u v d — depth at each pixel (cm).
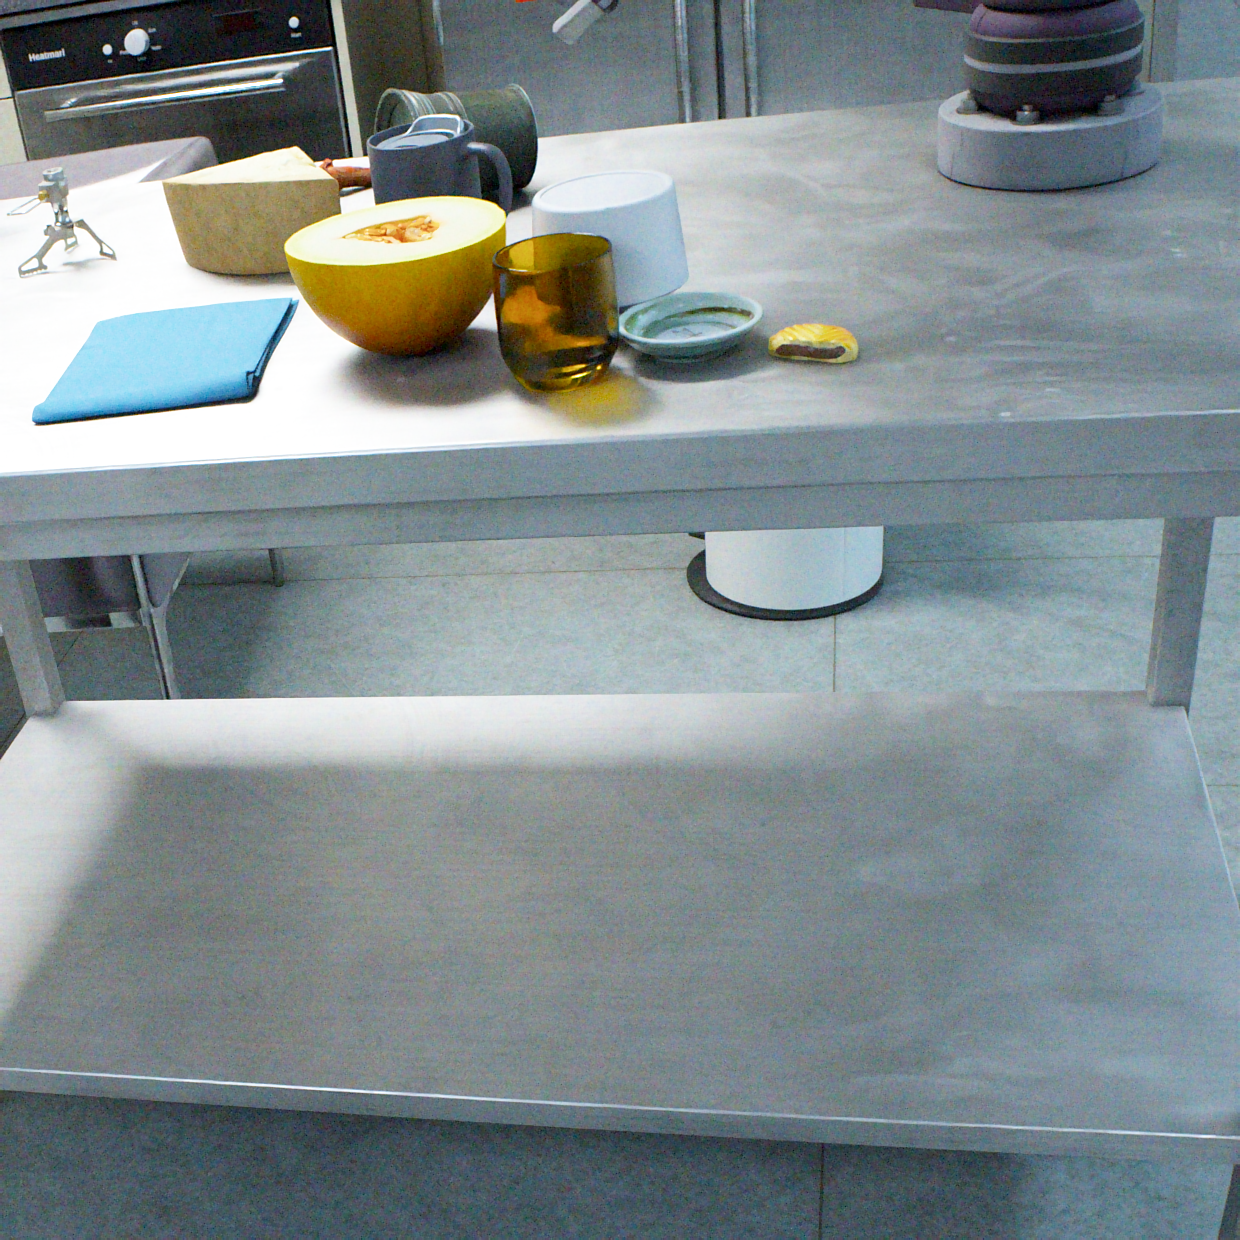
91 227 158.9
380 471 111.5
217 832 188.1
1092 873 156.3
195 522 122.9
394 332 118.3
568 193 119.6
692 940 159.2
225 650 276.0
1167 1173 157.9
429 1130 181.0
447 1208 171.6
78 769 204.3
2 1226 180.7
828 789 174.3
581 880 169.6
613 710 193.7
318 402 119.2
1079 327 107.3
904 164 141.2
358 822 184.7
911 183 136.7
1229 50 464.7
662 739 187.2
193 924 175.2
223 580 297.0
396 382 119.7
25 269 161.5
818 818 170.7
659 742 186.8
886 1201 161.9
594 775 183.9
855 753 178.5
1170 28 299.3
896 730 180.6
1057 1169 161.0
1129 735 172.4
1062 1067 137.7
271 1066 155.6
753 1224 162.7
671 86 264.7
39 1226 179.7
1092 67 125.8
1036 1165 161.9
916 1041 143.3
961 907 155.9
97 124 305.1
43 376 134.6
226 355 128.8
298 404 119.6
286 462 112.9
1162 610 169.7
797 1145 169.8
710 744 184.7
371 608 278.8
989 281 116.3
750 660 245.2
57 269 159.4
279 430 116.3
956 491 106.5
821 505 109.5
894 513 108.5
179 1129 187.9
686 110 260.5
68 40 297.3
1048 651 233.3
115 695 270.5
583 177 122.3
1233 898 150.0
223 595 292.2
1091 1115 133.0
